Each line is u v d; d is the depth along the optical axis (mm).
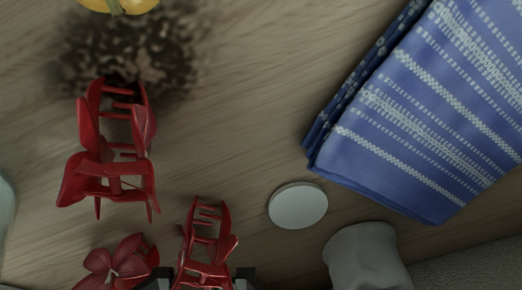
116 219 294
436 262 402
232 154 256
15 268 328
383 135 242
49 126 222
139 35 188
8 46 185
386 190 275
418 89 219
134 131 180
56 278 348
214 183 276
